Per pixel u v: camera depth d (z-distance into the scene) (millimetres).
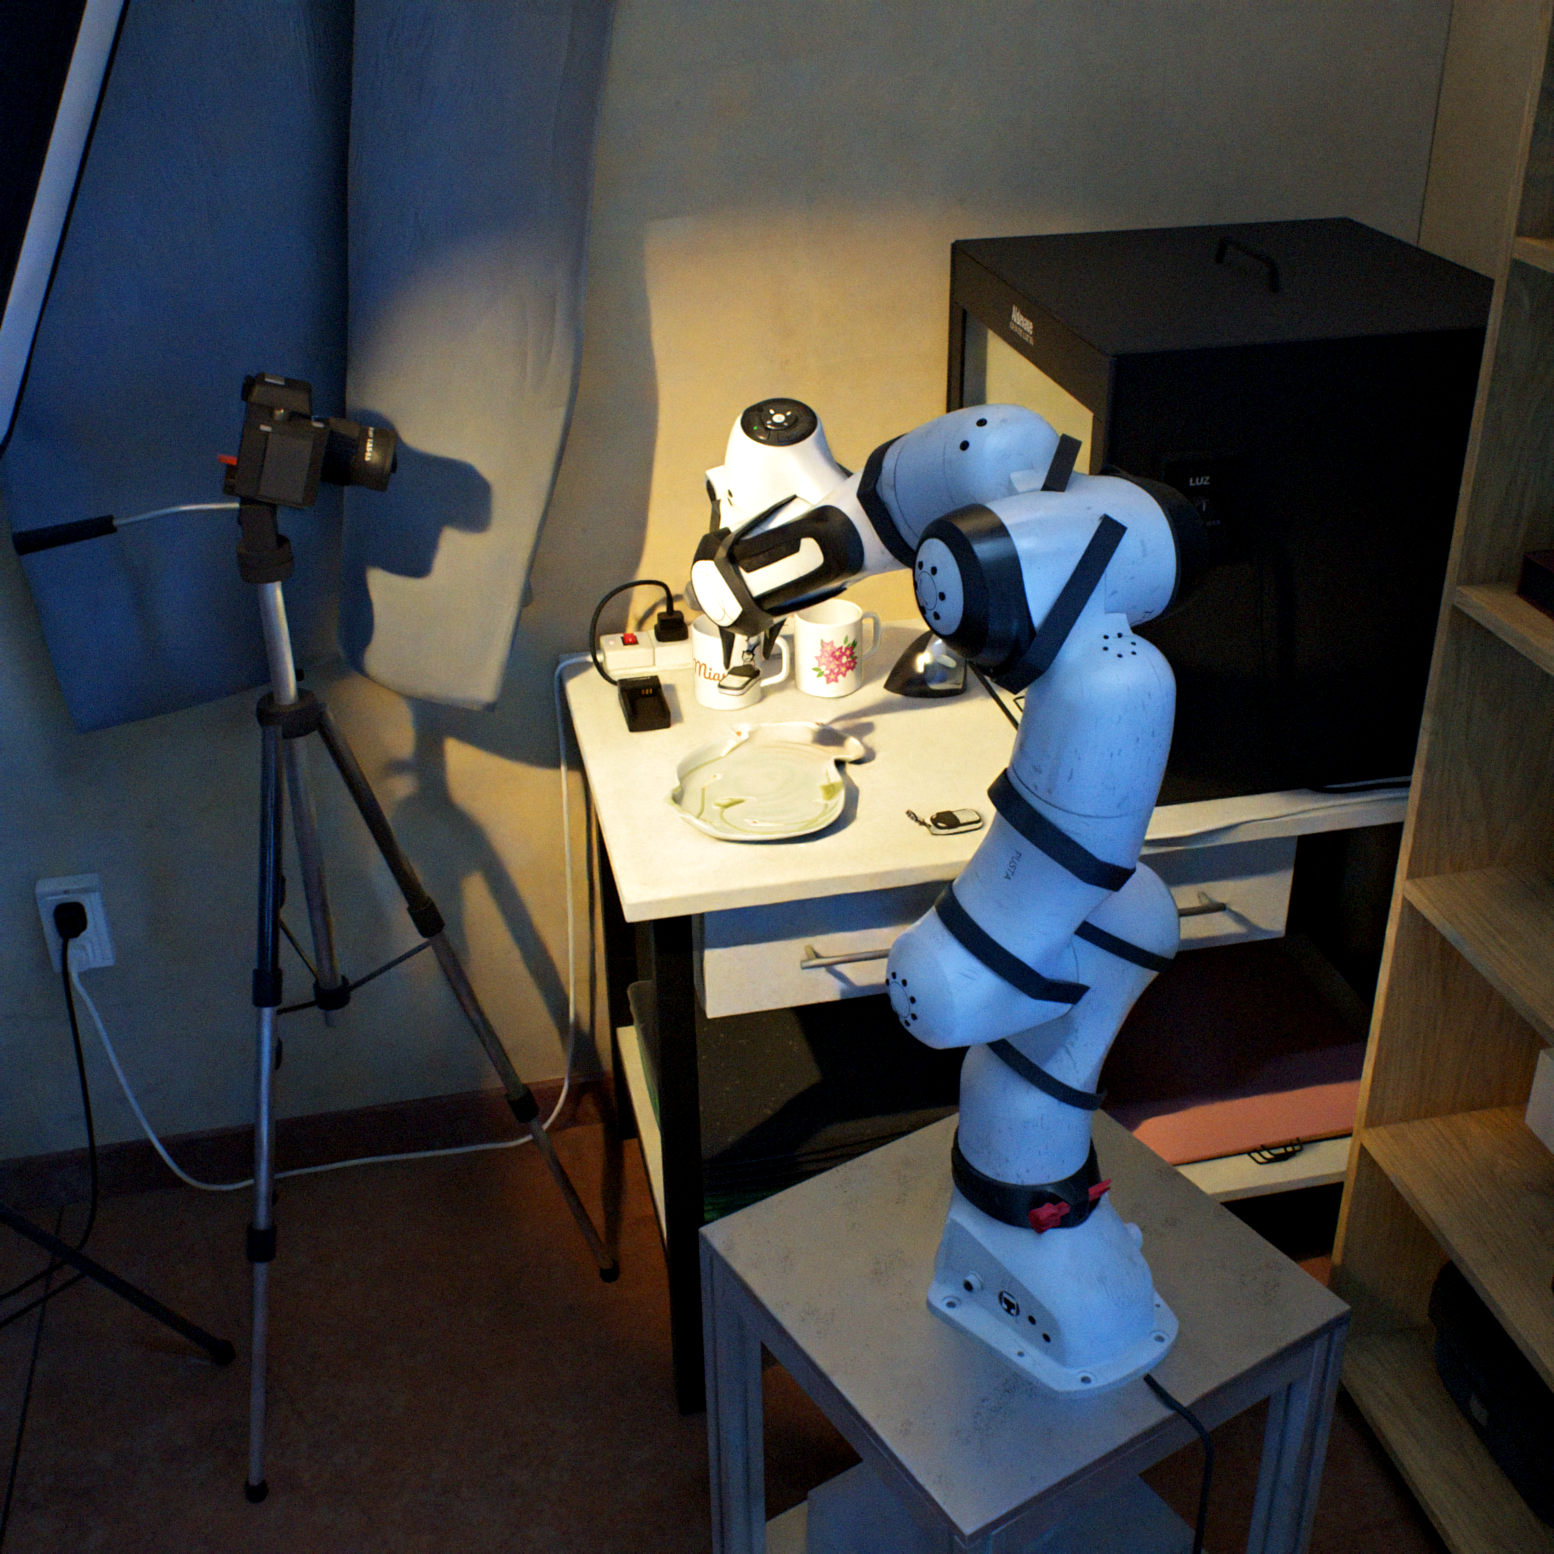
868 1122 2187
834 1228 1662
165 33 1820
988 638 1255
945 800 1985
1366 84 2230
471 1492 2096
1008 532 1247
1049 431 1345
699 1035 2341
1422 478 1856
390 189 1864
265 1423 2186
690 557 2310
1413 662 1957
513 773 2392
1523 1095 2055
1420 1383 2115
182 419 2008
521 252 1923
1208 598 1863
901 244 2189
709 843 1908
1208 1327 1553
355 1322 2328
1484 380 1636
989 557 1239
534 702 2352
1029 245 2119
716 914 1878
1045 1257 1502
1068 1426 1461
